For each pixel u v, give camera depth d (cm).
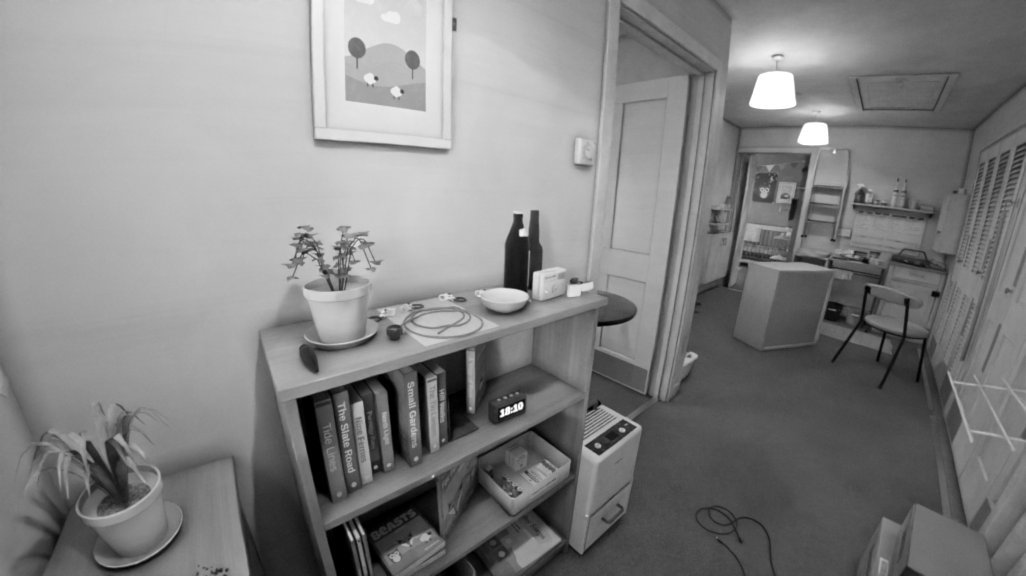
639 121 210.0
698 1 152.0
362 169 77.2
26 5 37.2
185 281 60.3
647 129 207.2
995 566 81.4
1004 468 110.0
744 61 237.0
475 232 101.1
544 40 100.7
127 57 46.8
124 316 54.8
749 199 516.4
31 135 41.0
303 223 71.9
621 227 231.8
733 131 457.5
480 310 86.1
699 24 156.4
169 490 58.9
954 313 245.2
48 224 44.9
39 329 46.4
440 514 86.4
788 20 169.0
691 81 186.5
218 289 64.3
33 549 40.9
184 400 63.8
